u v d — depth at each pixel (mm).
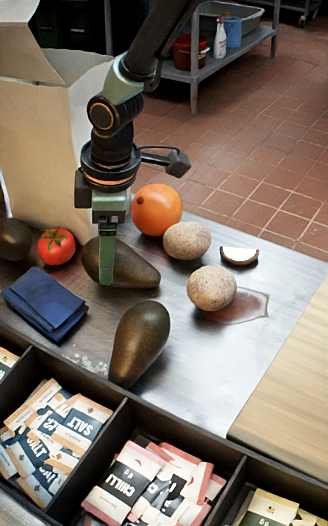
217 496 508
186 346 656
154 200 739
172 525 466
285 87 3232
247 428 562
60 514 452
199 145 2657
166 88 3126
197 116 2878
